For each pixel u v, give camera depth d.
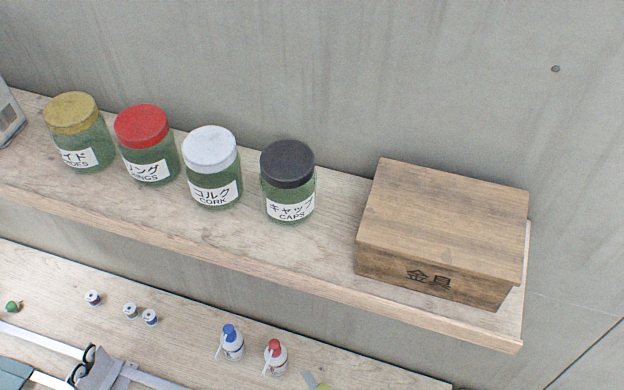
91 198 0.683
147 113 0.650
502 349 0.572
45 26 0.687
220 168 0.609
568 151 0.566
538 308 0.814
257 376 1.140
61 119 0.644
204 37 0.612
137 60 0.679
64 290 1.265
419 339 1.030
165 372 1.146
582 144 0.554
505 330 0.574
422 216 0.569
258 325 1.211
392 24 0.518
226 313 1.229
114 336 1.195
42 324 1.213
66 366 1.154
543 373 0.970
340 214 0.667
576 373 0.930
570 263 0.707
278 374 1.130
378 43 0.540
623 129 0.524
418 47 0.529
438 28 0.505
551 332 0.854
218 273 1.101
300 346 1.181
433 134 0.611
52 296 1.256
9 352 1.173
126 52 0.675
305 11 0.540
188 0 0.578
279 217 0.638
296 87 0.625
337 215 0.666
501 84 0.530
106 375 1.110
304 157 0.606
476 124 0.579
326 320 1.104
